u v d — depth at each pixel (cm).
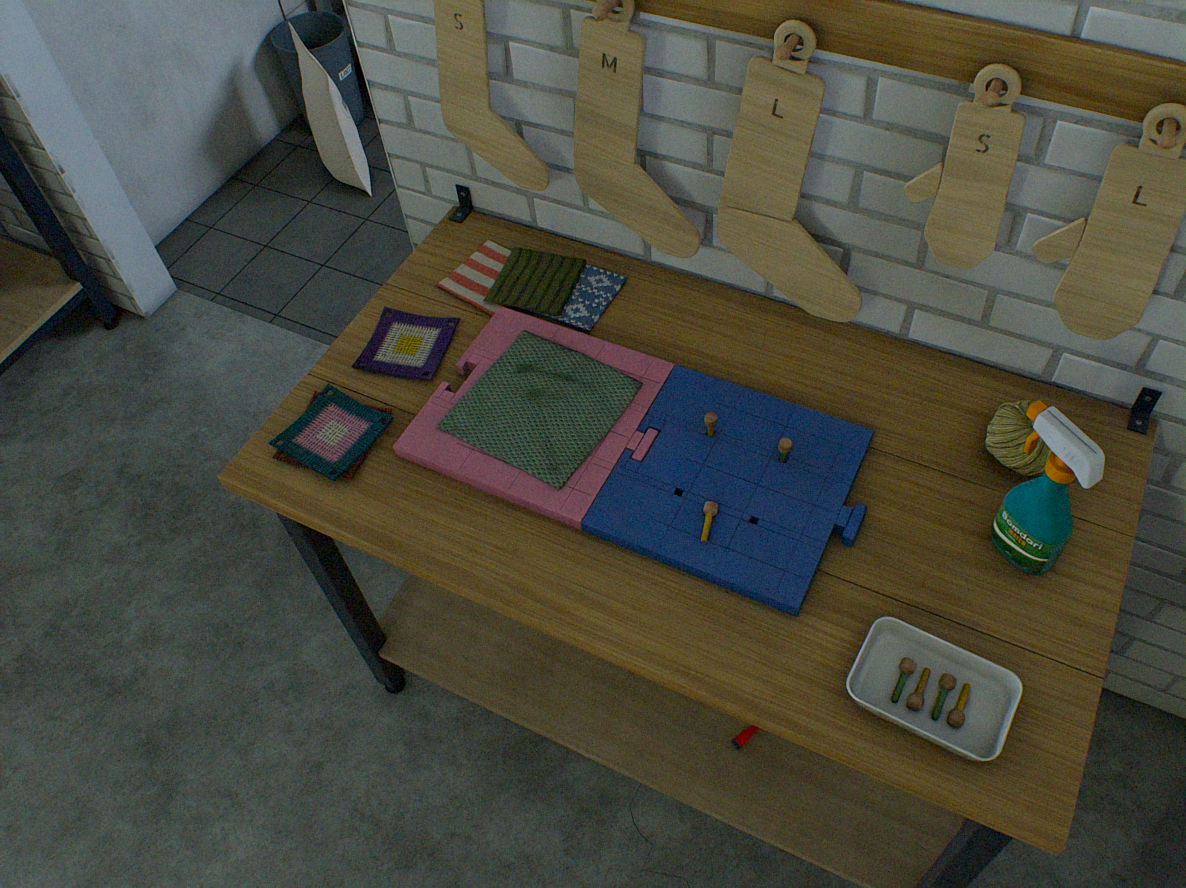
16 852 175.5
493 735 184.3
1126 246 107.0
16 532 219.4
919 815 153.3
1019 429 121.7
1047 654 110.0
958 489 124.3
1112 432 128.0
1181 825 165.8
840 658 111.5
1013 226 119.0
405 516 127.1
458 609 180.9
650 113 132.3
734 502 122.9
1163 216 102.5
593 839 171.6
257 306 259.0
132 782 182.6
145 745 187.0
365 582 206.2
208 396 240.8
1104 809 168.5
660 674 111.9
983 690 107.6
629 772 160.6
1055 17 98.4
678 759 161.4
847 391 135.1
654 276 151.1
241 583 207.8
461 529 125.3
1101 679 107.8
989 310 130.1
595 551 122.1
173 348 251.7
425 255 157.3
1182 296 115.0
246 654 197.6
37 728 190.2
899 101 113.5
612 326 145.2
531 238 158.2
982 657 110.4
